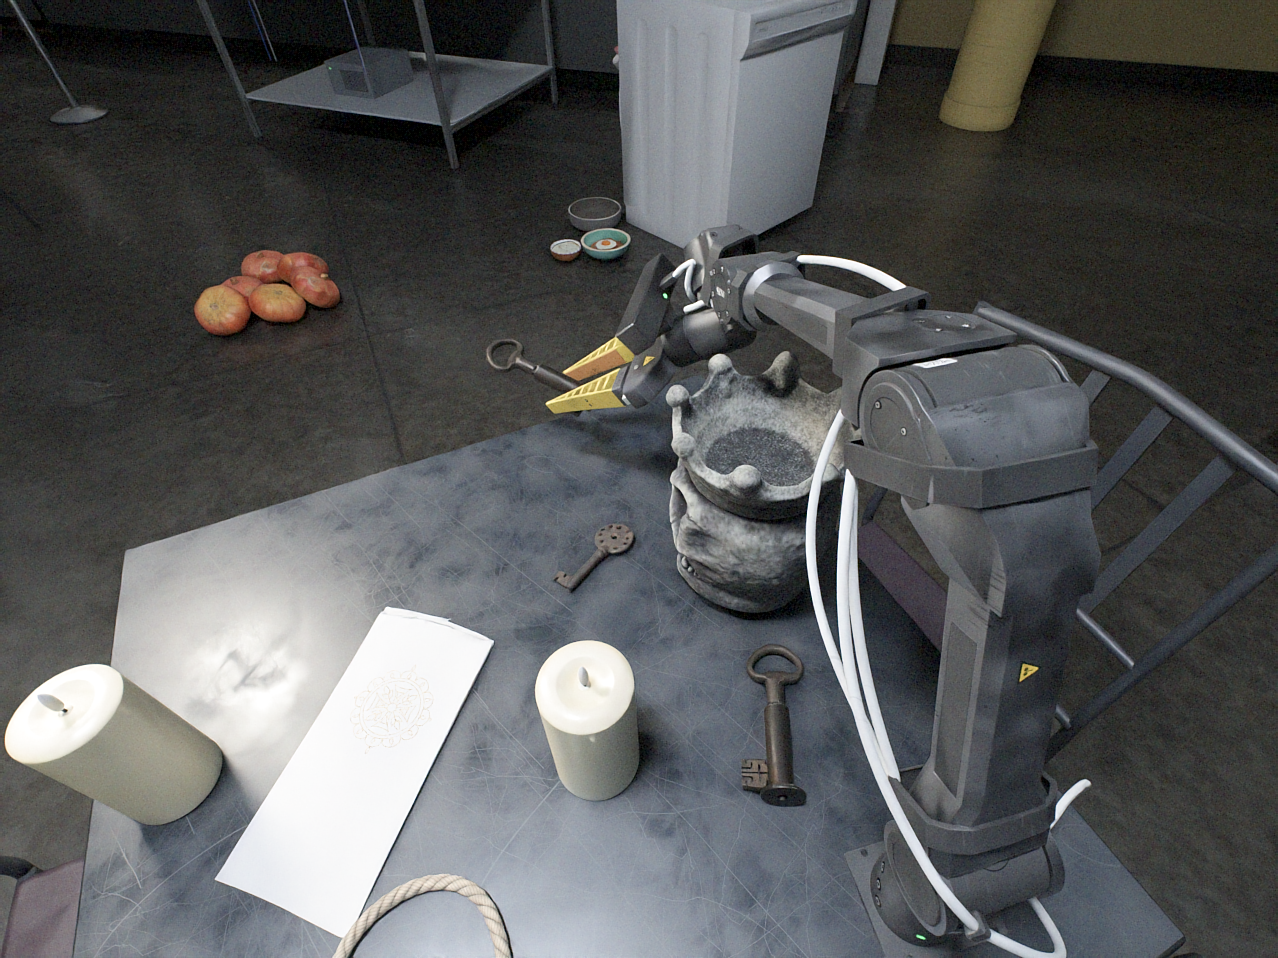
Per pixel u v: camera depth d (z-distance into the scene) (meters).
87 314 2.435
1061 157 3.403
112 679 0.459
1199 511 1.700
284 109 4.101
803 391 0.585
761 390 0.599
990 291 2.477
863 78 4.315
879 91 4.221
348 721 0.577
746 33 2.022
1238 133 3.618
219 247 2.801
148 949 0.469
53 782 1.255
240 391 2.099
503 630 0.648
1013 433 0.287
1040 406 0.290
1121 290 2.471
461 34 4.325
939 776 0.365
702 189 2.494
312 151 3.585
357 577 0.695
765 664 0.619
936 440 0.283
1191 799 1.210
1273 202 2.995
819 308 0.409
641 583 0.686
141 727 0.468
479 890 0.484
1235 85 4.122
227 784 0.548
